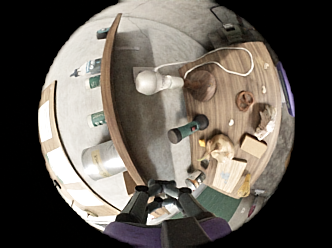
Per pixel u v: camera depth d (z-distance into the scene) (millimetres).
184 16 172
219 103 255
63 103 89
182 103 408
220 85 227
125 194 241
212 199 675
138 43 226
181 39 380
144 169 305
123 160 120
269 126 66
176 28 332
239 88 169
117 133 114
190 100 376
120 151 117
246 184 118
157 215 197
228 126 244
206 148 364
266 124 76
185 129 257
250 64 94
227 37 206
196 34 394
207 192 861
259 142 118
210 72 239
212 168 345
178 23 265
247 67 110
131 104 261
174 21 241
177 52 365
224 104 238
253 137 145
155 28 247
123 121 249
